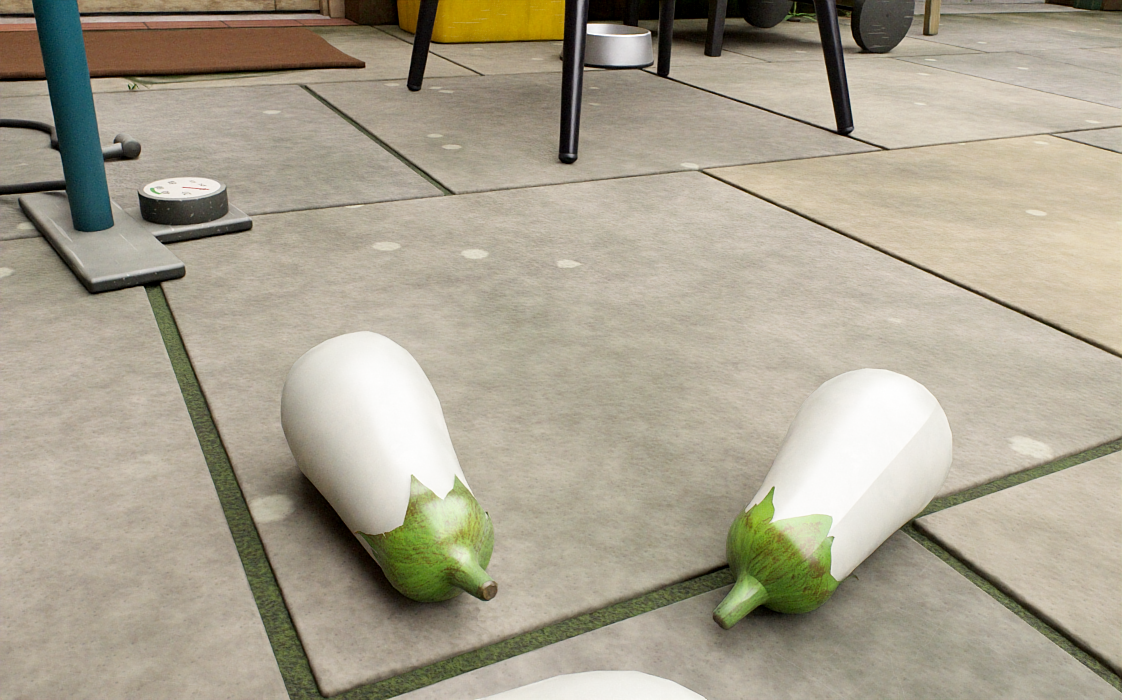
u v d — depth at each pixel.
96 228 0.776
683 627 0.407
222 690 0.364
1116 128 1.398
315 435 0.436
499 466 0.513
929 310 0.738
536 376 0.610
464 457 0.520
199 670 0.373
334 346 0.461
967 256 0.855
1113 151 1.271
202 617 0.399
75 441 0.517
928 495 0.445
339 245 0.810
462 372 0.610
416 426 0.432
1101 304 0.764
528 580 0.430
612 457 0.527
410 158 1.074
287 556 0.438
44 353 0.608
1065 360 0.667
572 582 0.430
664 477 0.511
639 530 0.468
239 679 0.370
